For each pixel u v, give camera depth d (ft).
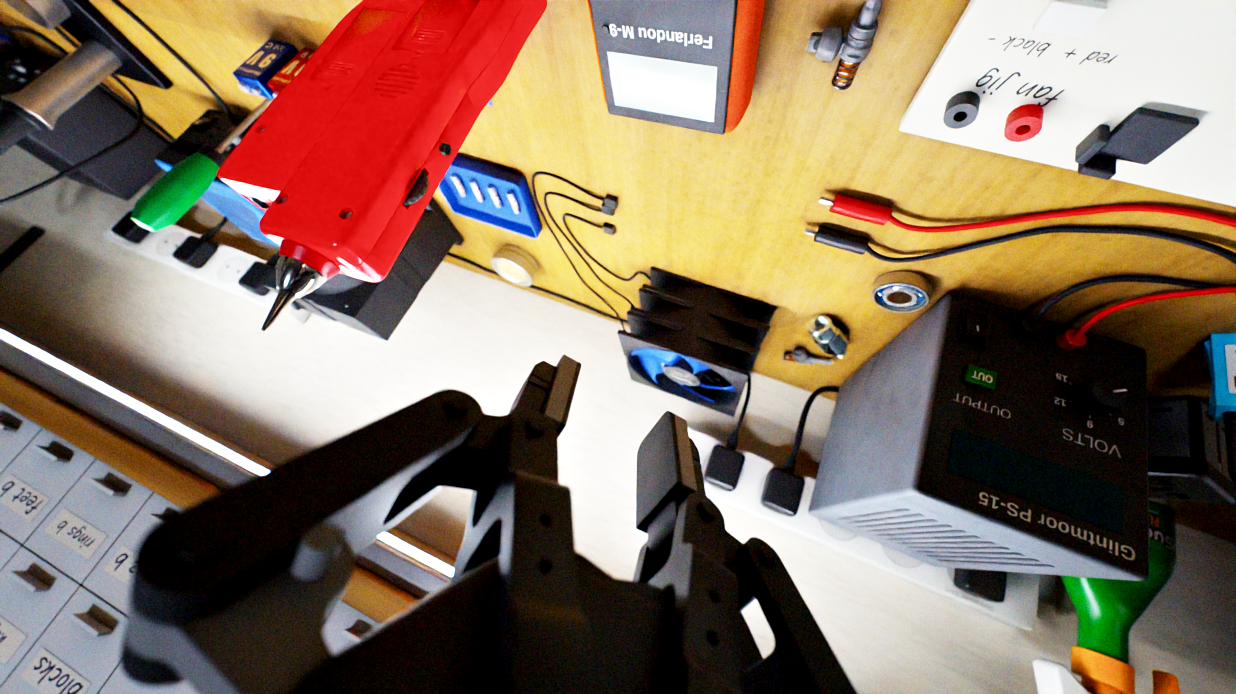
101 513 1.128
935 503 0.825
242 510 0.204
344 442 0.258
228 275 2.002
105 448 1.165
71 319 2.105
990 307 0.956
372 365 1.910
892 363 1.142
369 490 0.243
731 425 1.712
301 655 0.195
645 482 0.472
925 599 1.447
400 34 0.664
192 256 1.978
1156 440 0.990
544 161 1.174
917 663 1.381
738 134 0.871
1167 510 1.193
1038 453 0.833
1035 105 0.601
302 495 0.223
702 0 0.588
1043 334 0.925
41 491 1.161
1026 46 0.554
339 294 1.495
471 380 1.854
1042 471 0.819
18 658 1.008
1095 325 0.924
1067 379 0.885
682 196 1.081
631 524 1.593
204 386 1.920
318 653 0.199
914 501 0.864
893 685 1.363
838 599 1.462
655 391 1.786
